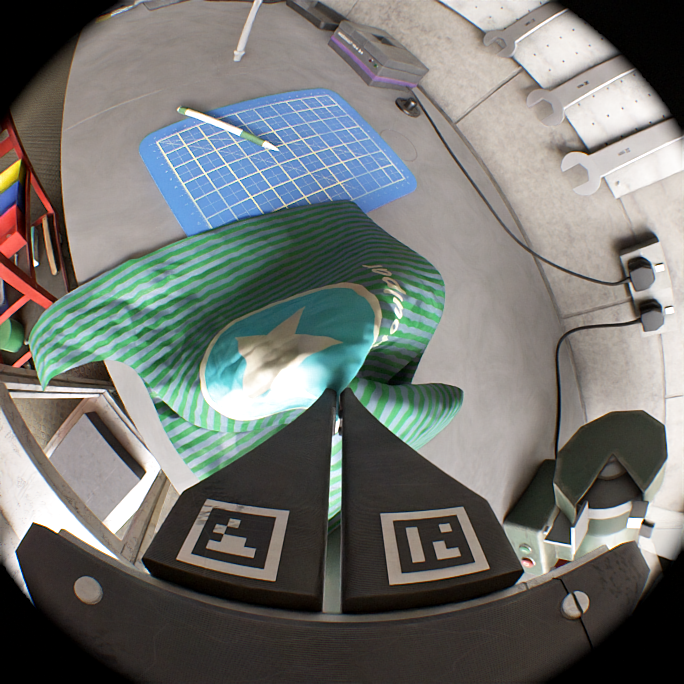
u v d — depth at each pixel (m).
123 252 0.211
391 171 0.350
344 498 0.061
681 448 0.260
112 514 0.669
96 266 0.198
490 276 0.401
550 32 0.163
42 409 0.713
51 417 0.729
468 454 0.330
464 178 0.429
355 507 0.056
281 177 0.283
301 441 0.084
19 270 0.352
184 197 0.237
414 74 0.374
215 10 0.292
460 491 0.059
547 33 0.169
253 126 0.279
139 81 0.223
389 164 0.352
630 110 0.155
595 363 0.453
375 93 0.388
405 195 0.356
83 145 0.191
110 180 0.208
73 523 0.213
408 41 0.388
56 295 0.691
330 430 0.094
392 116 0.388
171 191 0.232
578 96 0.214
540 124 0.328
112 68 0.200
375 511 0.054
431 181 0.386
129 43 0.209
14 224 0.397
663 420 0.313
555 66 0.213
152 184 0.228
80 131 0.187
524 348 0.413
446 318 0.345
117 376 0.197
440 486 0.062
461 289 0.366
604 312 0.400
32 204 0.732
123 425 0.760
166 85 0.240
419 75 0.380
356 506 0.056
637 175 0.217
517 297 0.426
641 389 0.361
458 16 0.267
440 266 0.357
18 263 0.415
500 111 0.372
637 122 0.158
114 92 0.206
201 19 0.275
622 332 0.376
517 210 0.470
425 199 0.371
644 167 0.197
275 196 0.276
